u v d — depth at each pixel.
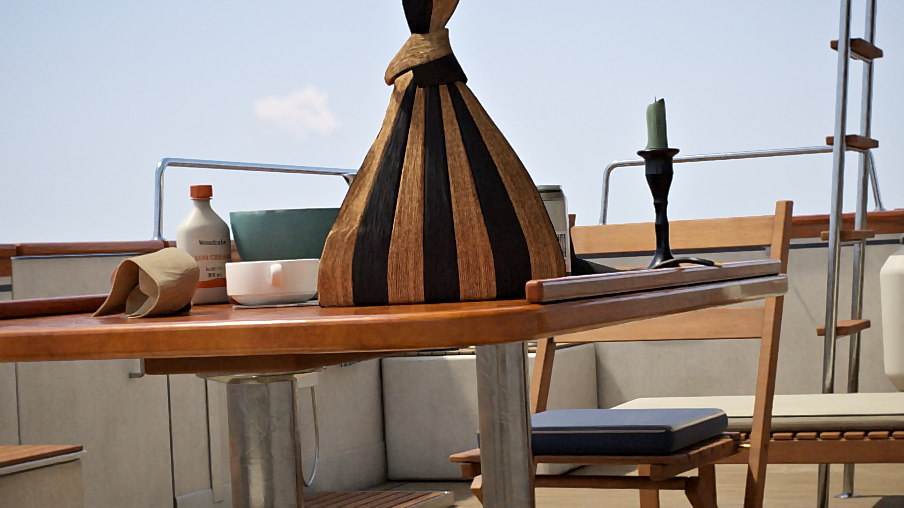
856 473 6.018
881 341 6.365
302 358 1.806
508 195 1.840
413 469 6.381
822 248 6.439
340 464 6.090
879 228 6.358
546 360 3.297
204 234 2.381
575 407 6.500
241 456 1.881
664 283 2.001
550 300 1.647
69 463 3.679
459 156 1.837
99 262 4.813
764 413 3.046
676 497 5.657
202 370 1.836
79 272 4.724
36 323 1.838
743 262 2.373
